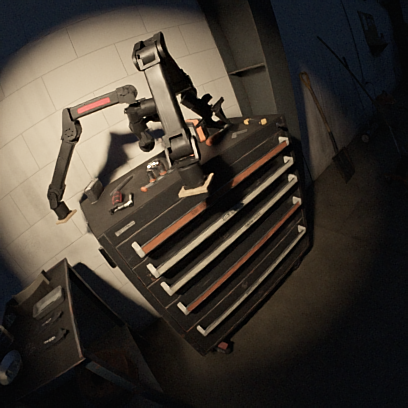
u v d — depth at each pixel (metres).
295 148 1.440
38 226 0.952
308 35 1.761
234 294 1.008
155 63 0.507
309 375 0.845
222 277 0.876
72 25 0.795
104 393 0.726
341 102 2.303
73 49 0.845
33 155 0.875
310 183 2.182
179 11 1.080
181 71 0.719
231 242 0.864
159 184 0.756
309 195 2.048
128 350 1.016
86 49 0.882
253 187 0.934
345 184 1.963
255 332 1.175
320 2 1.797
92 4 0.807
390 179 1.669
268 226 1.047
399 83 4.258
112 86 1.016
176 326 0.841
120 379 0.569
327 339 0.965
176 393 0.977
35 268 0.968
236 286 1.007
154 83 0.528
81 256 1.114
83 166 1.034
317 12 1.790
